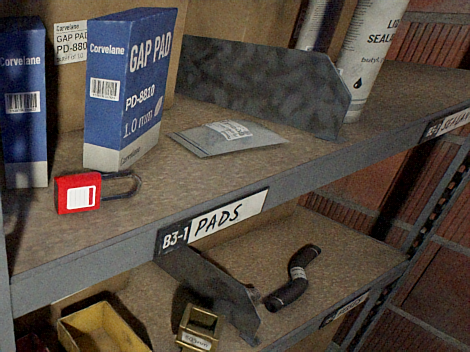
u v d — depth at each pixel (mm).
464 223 915
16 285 304
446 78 679
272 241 939
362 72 499
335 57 816
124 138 421
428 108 563
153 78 431
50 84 518
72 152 505
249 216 417
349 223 1138
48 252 331
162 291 819
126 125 415
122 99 392
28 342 666
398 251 882
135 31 364
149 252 367
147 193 405
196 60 642
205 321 664
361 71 499
